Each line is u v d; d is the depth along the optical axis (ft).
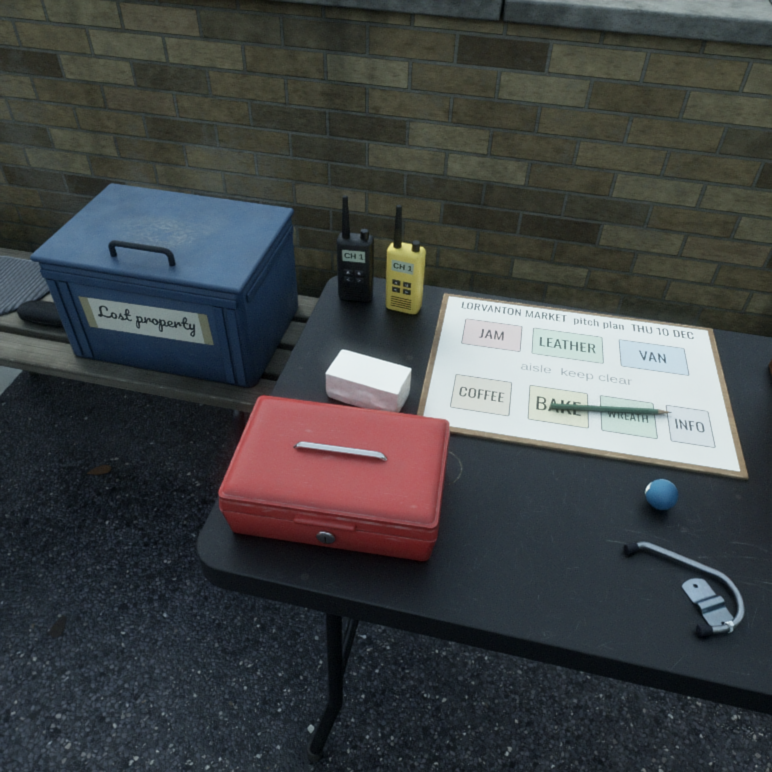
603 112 5.575
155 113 6.504
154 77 6.260
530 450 3.014
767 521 2.766
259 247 4.355
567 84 5.493
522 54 5.420
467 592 2.508
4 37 6.332
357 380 3.094
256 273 4.256
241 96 6.192
